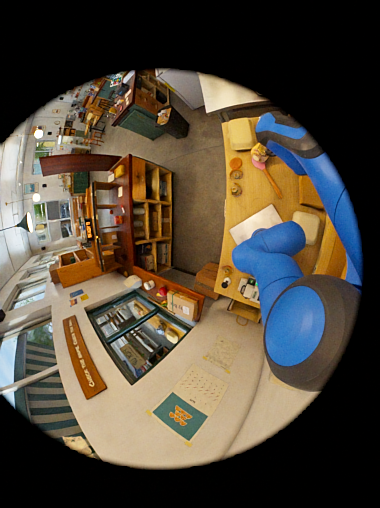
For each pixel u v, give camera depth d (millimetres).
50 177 3332
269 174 348
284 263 157
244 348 653
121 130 1974
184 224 1817
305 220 270
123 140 2073
